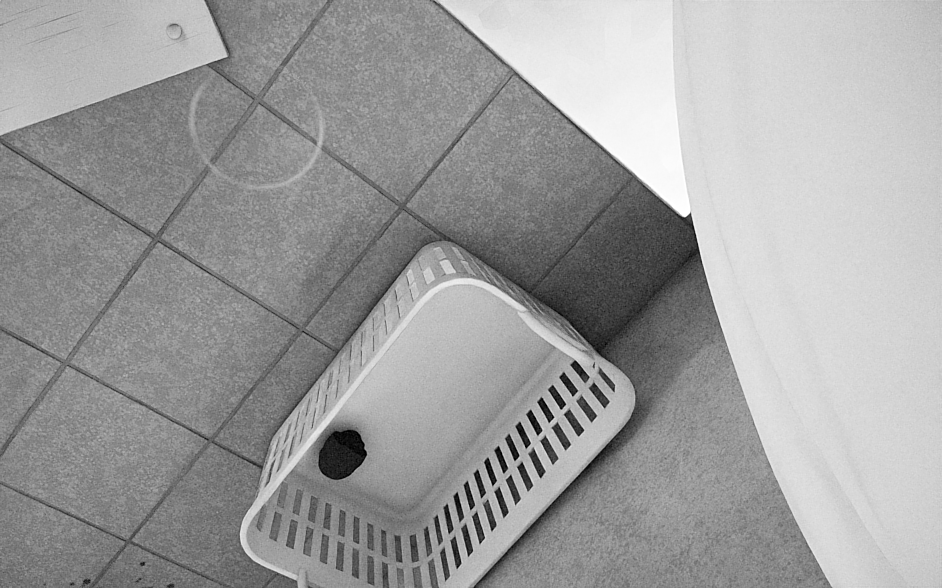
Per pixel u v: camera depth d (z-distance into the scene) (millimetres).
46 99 1030
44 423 1241
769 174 53
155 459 1299
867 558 63
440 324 1270
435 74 1107
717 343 1127
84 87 1031
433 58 1097
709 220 67
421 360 1293
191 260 1168
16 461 1261
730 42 56
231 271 1183
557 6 257
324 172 1141
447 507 1436
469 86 1121
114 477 1301
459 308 1263
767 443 67
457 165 1167
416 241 1208
